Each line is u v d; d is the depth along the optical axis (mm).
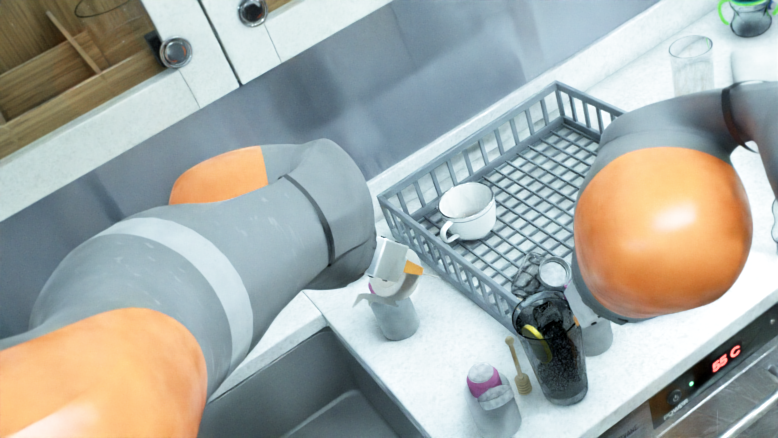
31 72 1005
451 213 1449
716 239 590
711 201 598
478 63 1508
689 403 1261
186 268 560
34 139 911
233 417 1424
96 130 893
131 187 1286
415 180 1467
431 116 1510
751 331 1252
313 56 1338
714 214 594
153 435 420
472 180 1538
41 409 382
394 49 1407
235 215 630
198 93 931
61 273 547
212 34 908
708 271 596
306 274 672
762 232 1273
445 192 1431
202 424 1397
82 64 1030
